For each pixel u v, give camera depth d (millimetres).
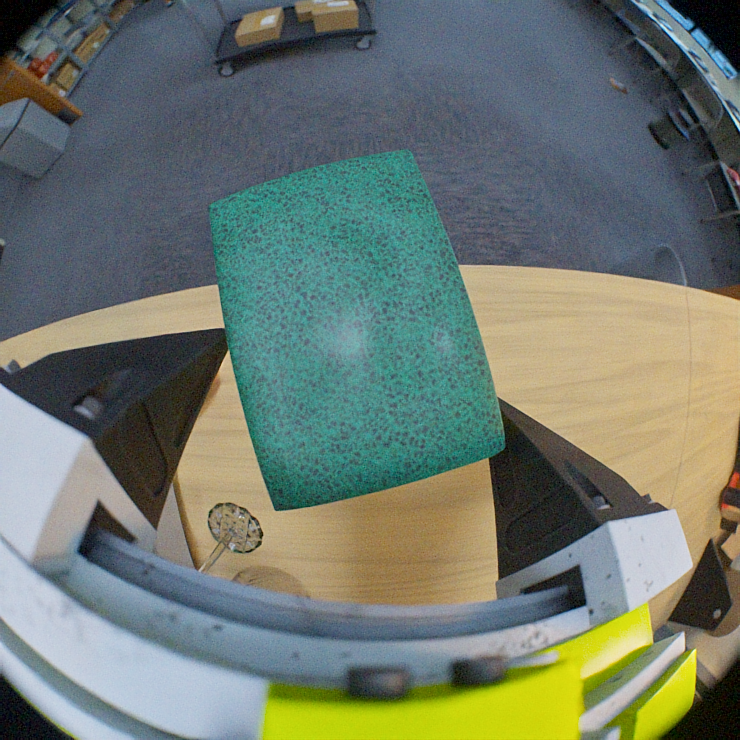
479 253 1100
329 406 81
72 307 1128
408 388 80
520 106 1050
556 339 223
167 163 1087
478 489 229
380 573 234
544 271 220
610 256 1087
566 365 223
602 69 989
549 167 1069
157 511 53
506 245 1096
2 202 1084
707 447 226
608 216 1075
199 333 80
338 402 81
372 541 233
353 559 234
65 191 1091
